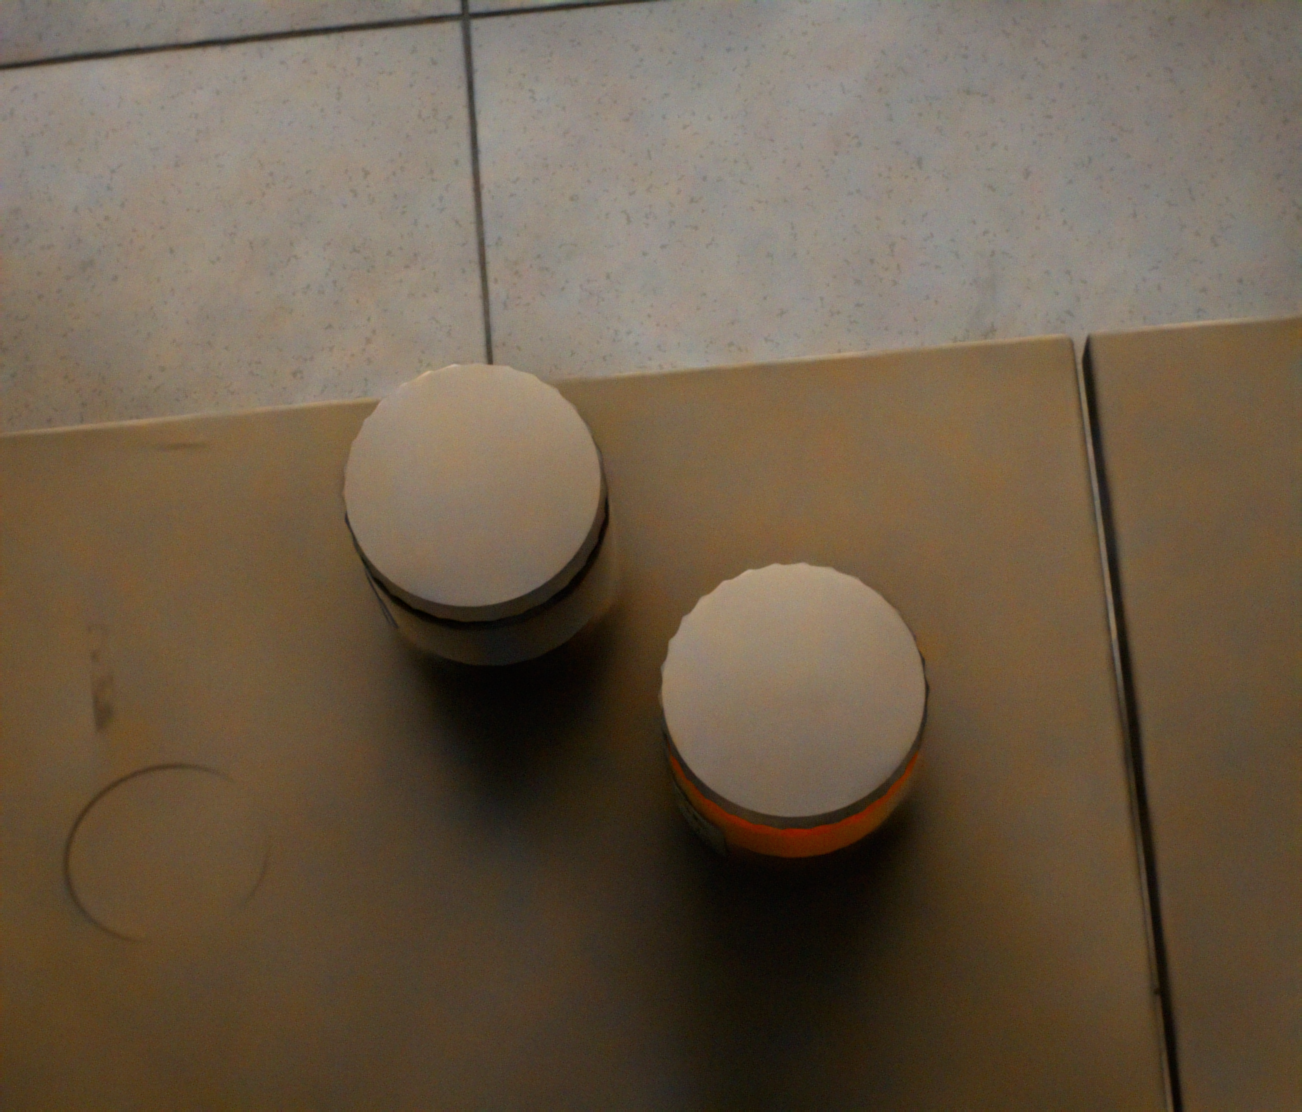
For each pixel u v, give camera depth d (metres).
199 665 0.952
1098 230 1.766
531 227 1.782
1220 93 1.786
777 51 1.805
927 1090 0.906
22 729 0.949
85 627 0.957
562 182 1.789
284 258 1.785
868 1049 0.910
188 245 1.790
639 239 1.777
